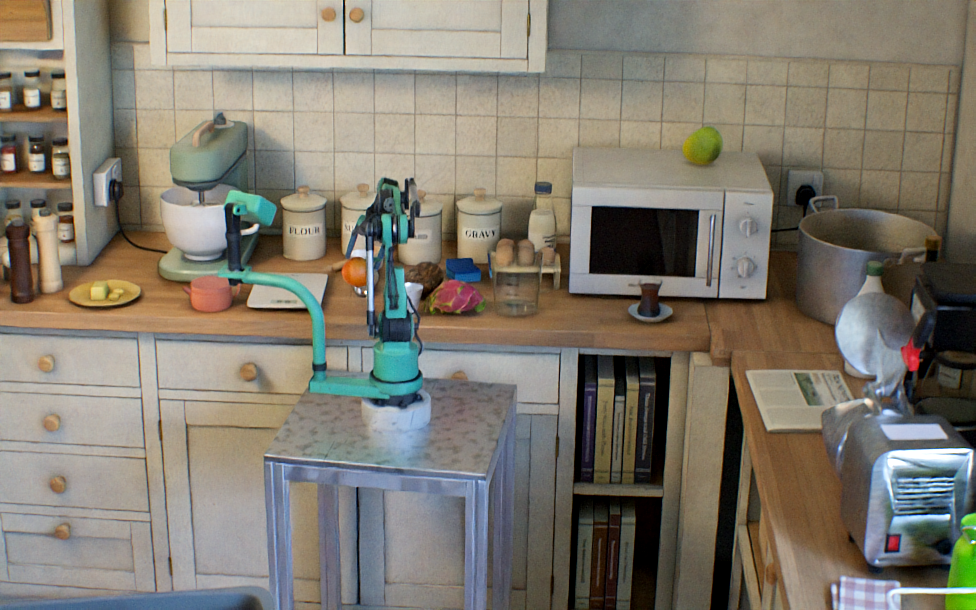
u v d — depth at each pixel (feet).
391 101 13.281
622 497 12.743
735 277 12.219
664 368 12.915
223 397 12.216
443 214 13.586
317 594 12.757
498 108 13.249
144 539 12.683
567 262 13.149
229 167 12.638
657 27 12.972
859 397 10.658
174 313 11.945
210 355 12.102
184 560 12.726
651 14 12.939
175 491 12.517
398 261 13.114
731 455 14.220
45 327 11.965
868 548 8.305
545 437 12.170
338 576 12.419
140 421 12.327
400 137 13.381
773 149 13.228
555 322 11.886
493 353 11.963
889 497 8.228
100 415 12.332
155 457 12.426
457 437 10.835
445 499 12.426
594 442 12.408
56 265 12.273
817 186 13.195
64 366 12.208
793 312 12.146
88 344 12.133
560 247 13.505
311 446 10.666
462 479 10.364
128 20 13.197
